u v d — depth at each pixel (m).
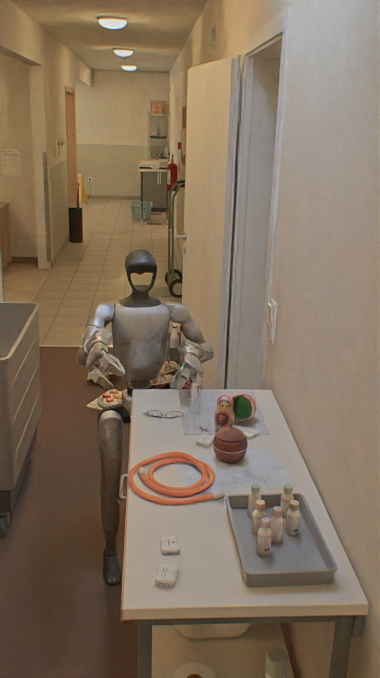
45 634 2.359
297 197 2.037
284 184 2.231
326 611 1.337
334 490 1.617
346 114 1.547
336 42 1.635
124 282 7.310
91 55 10.283
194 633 2.006
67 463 3.505
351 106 1.510
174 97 11.193
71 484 3.308
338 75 1.615
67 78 9.333
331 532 1.565
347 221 1.530
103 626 2.403
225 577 1.400
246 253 3.385
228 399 1.985
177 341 5.210
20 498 3.176
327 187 1.702
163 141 14.070
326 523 1.599
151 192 12.590
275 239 2.377
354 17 1.496
